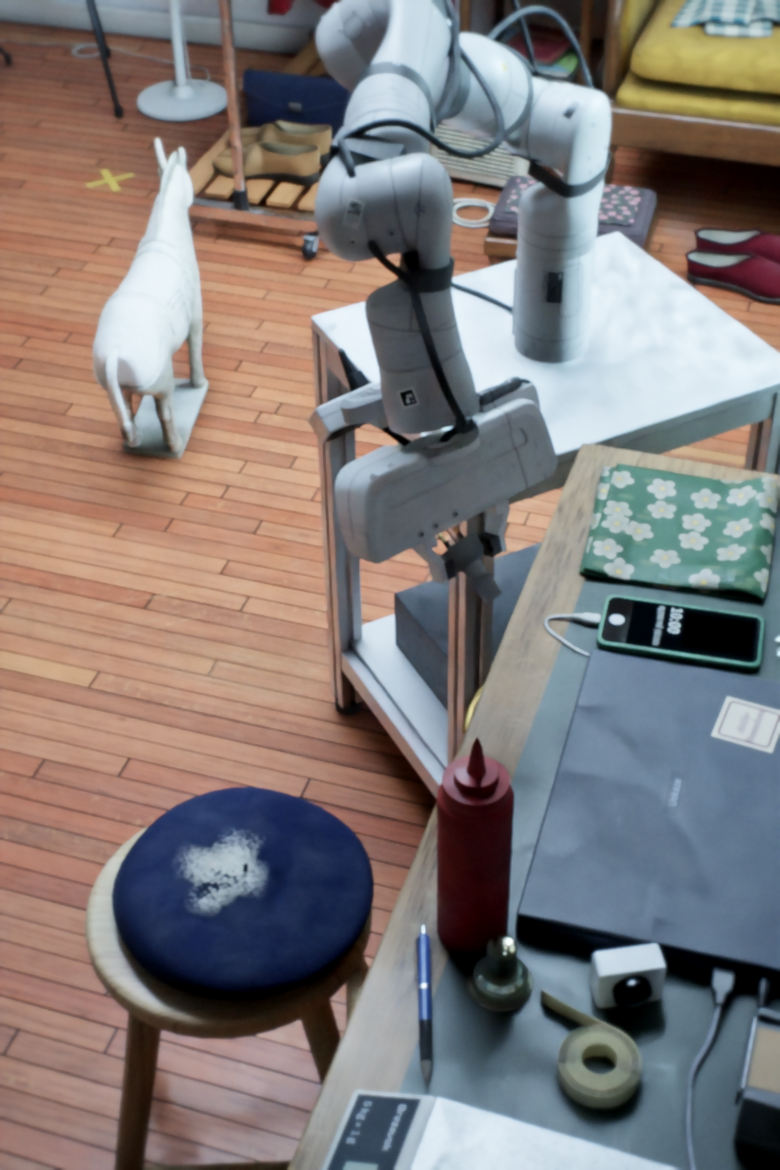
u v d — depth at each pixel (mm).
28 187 3900
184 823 1688
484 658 2000
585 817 1319
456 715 2076
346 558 2322
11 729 2500
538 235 1894
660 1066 1168
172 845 1664
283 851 1661
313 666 2599
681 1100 1147
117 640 2652
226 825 1683
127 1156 1719
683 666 1454
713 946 1220
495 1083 1159
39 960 2167
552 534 1639
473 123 1638
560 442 1869
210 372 3264
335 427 1379
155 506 2927
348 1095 1154
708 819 1316
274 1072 2031
